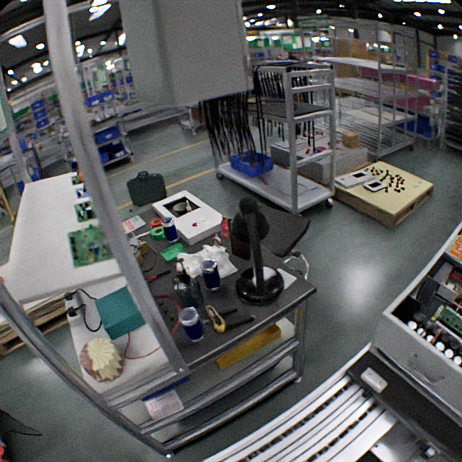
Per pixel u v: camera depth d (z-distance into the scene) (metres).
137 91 0.712
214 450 1.210
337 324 1.750
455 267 0.897
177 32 0.452
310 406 0.721
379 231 2.419
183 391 1.084
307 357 1.601
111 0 0.919
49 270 0.616
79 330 0.995
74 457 1.131
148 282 1.167
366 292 1.912
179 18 0.436
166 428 1.208
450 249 0.851
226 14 0.476
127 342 0.940
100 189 0.502
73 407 1.419
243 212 0.922
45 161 5.255
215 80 0.548
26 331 0.511
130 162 4.693
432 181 3.043
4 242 3.254
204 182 3.594
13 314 0.478
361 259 2.180
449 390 0.524
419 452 0.546
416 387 0.642
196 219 1.429
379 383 0.677
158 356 0.886
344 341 1.640
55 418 1.338
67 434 1.255
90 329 0.980
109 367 0.785
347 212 2.711
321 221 2.646
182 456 1.188
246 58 0.551
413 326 0.698
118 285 1.180
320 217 2.699
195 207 1.605
